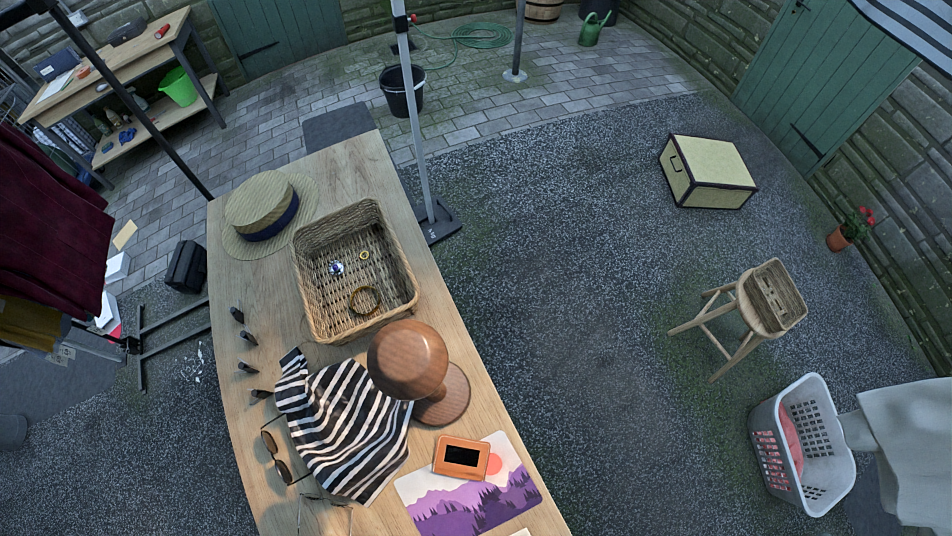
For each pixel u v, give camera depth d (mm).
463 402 660
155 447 1119
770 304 1003
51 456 985
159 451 1114
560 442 1294
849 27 1303
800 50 1670
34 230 582
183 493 1049
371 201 793
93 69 1230
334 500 562
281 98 2214
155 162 1940
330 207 875
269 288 765
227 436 1200
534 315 1535
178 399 1241
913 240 1399
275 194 793
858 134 1548
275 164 1899
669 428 1315
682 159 1725
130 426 1140
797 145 2027
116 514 938
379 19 2487
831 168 1827
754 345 1133
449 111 2117
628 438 1300
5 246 488
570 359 1451
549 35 2672
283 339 711
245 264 790
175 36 1360
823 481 1038
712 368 1435
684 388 1395
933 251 1291
